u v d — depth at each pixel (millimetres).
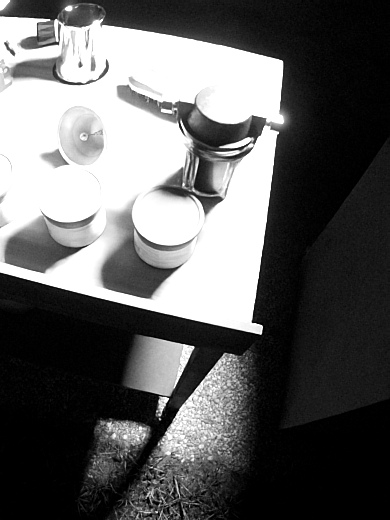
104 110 781
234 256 672
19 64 825
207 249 673
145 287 634
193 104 568
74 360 1235
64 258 641
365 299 981
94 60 779
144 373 1242
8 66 820
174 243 579
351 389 924
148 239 577
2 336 1238
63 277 627
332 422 1074
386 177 998
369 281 982
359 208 1151
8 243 641
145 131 767
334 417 1003
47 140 737
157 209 601
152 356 1268
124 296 540
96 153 707
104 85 812
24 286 561
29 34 876
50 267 632
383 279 907
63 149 704
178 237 585
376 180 1061
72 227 597
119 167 725
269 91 853
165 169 733
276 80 873
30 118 758
